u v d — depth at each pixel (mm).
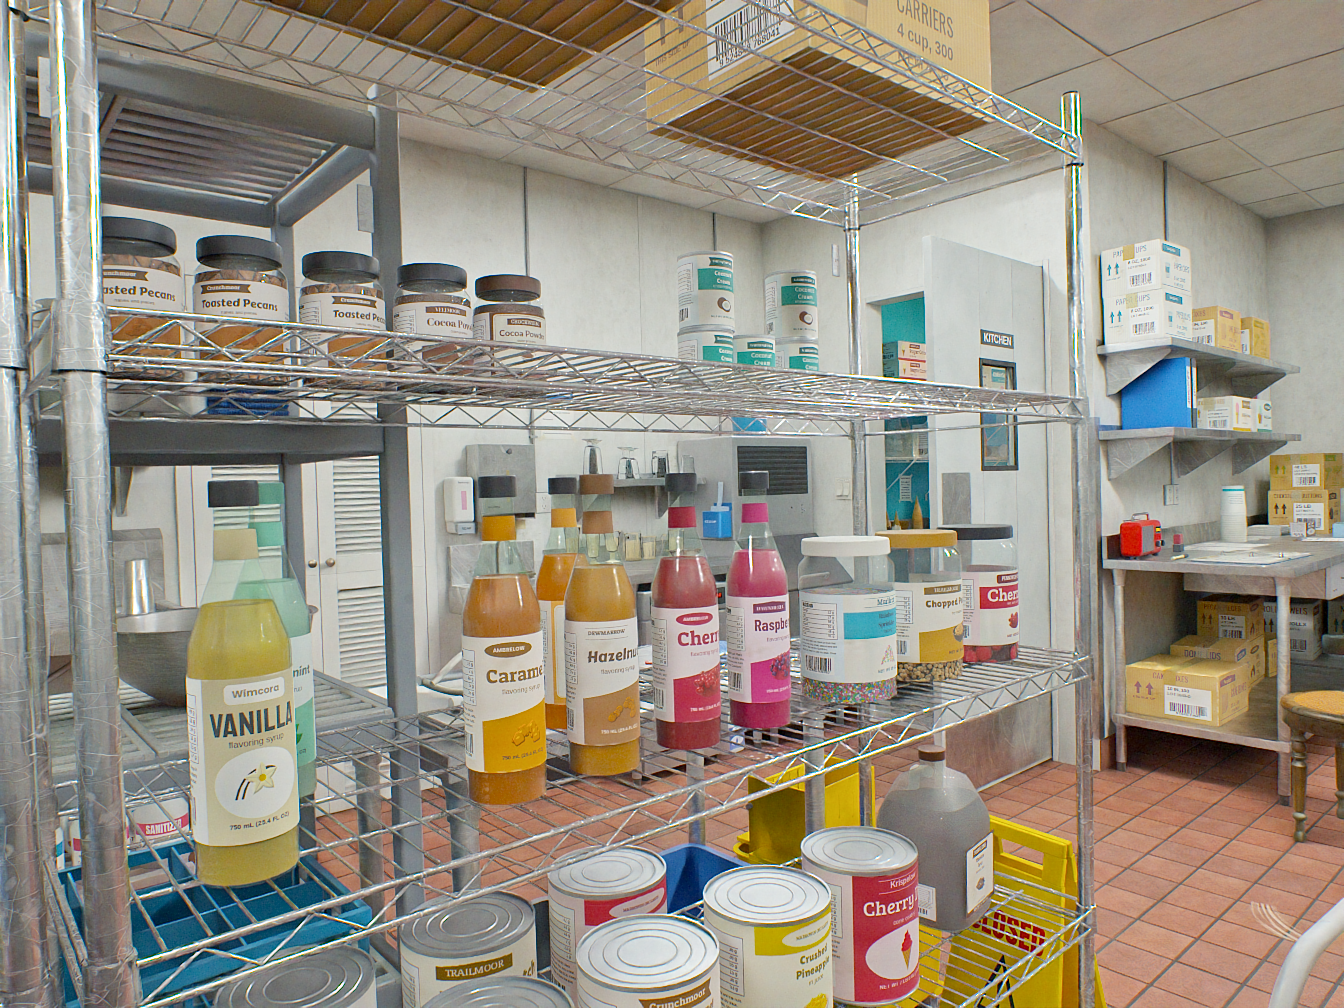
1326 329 5054
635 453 4523
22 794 502
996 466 3603
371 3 931
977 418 3516
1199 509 4514
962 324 3449
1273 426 5275
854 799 2087
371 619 3615
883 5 1143
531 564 4083
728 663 1038
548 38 1003
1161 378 3730
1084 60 3175
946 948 2370
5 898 497
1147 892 2644
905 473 6041
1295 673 4373
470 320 1073
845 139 1348
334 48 2944
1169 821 3179
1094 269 3738
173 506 3156
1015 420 3705
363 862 1542
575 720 870
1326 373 5062
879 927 1141
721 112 1238
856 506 1699
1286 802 3279
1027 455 3775
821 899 1076
